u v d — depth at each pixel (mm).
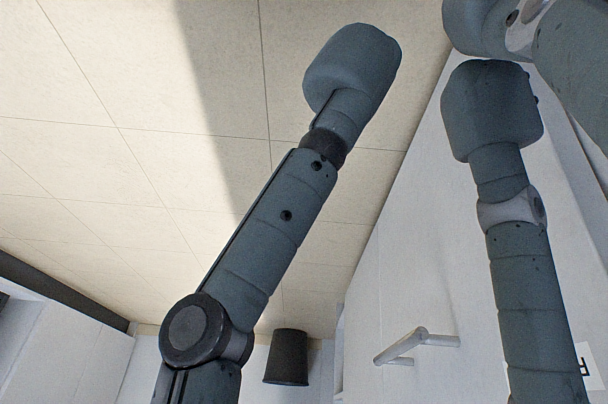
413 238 441
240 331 68
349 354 900
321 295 1470
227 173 762
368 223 909
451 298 313
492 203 91
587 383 162
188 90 569
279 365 1940
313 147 82
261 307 70
